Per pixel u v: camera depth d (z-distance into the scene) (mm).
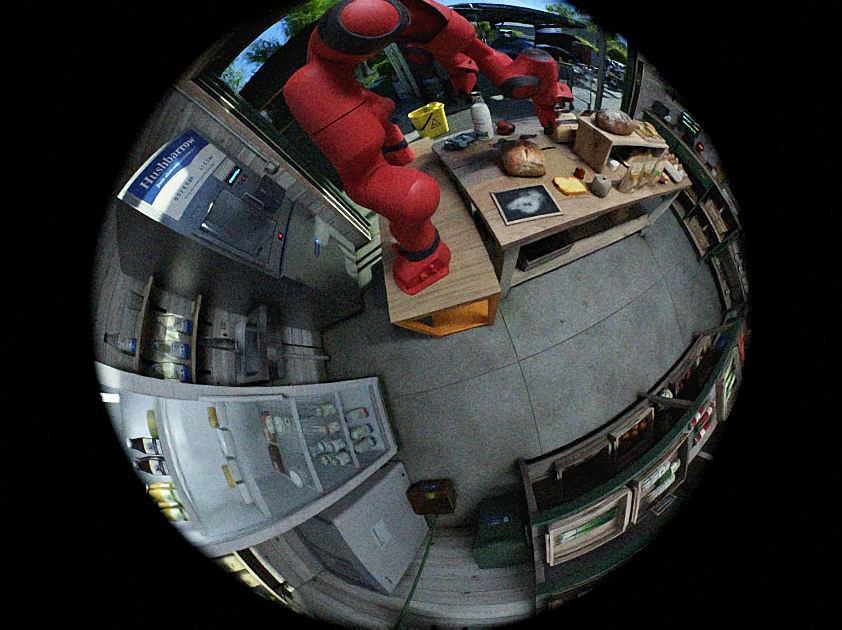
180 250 325
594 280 1018
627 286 886
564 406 906
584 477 563
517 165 492
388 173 291
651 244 799
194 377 412
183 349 410
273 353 845
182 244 316
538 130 570
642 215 734
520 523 482
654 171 224
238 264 597
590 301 1004
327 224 1362
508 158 500
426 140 890
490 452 990
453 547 581
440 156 699
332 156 222
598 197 417
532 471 743
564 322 1052
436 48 115
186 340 494
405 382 1327
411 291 644
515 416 1013
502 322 1208
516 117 1681
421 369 1314
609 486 238
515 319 1182
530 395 1018
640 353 733
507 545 343
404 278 601
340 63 98
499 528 507
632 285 866
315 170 1053
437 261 574
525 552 271
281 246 878
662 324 663
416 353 1357
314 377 1449
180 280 423
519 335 1147
